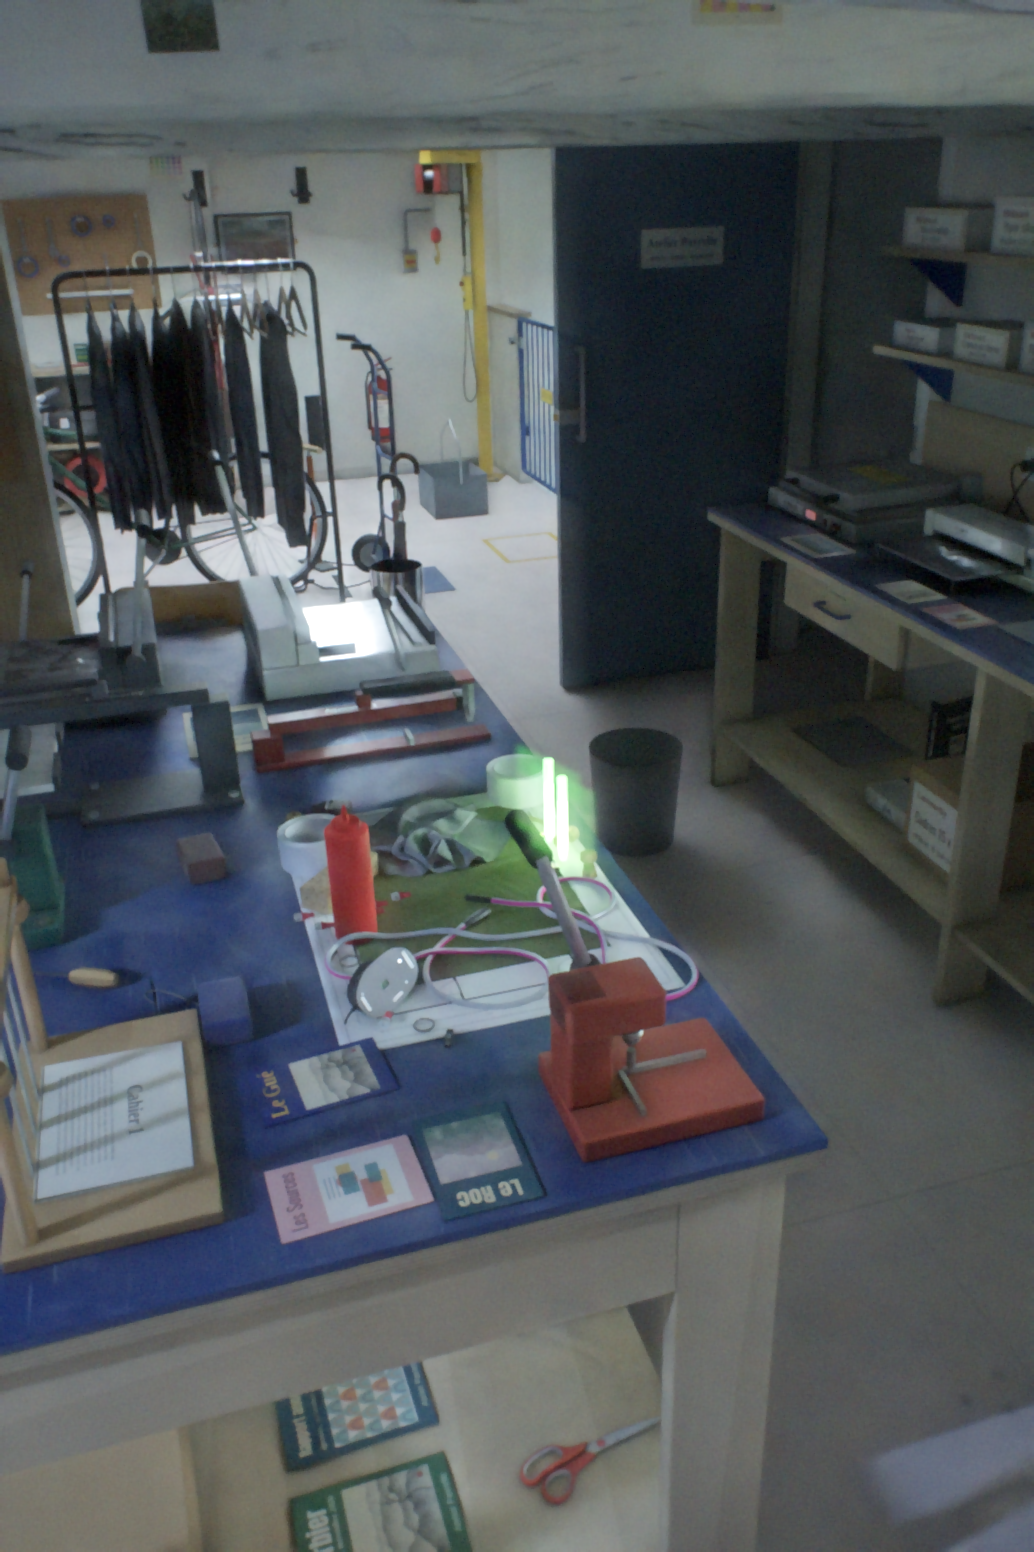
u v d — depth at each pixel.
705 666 4.962
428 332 8.064
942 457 3.709
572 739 4.405
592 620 4.736
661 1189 1.242
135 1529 1.408
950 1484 1.891
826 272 4.763
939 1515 1.848
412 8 1.742
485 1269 1.228
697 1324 1.356
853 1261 2.280
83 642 2.524
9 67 1.637
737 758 4.014
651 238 4.217
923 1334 2.134
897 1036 2.861
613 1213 1.234
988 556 2.979
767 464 4.682
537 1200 1.216
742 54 1.895
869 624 2.961
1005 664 2.467
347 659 2.395
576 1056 1.256
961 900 2.839
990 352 3.164
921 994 3.002
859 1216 2.376
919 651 2.882
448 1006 1.504
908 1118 2.615
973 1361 2.083
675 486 4.611
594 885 1.748
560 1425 1.754
